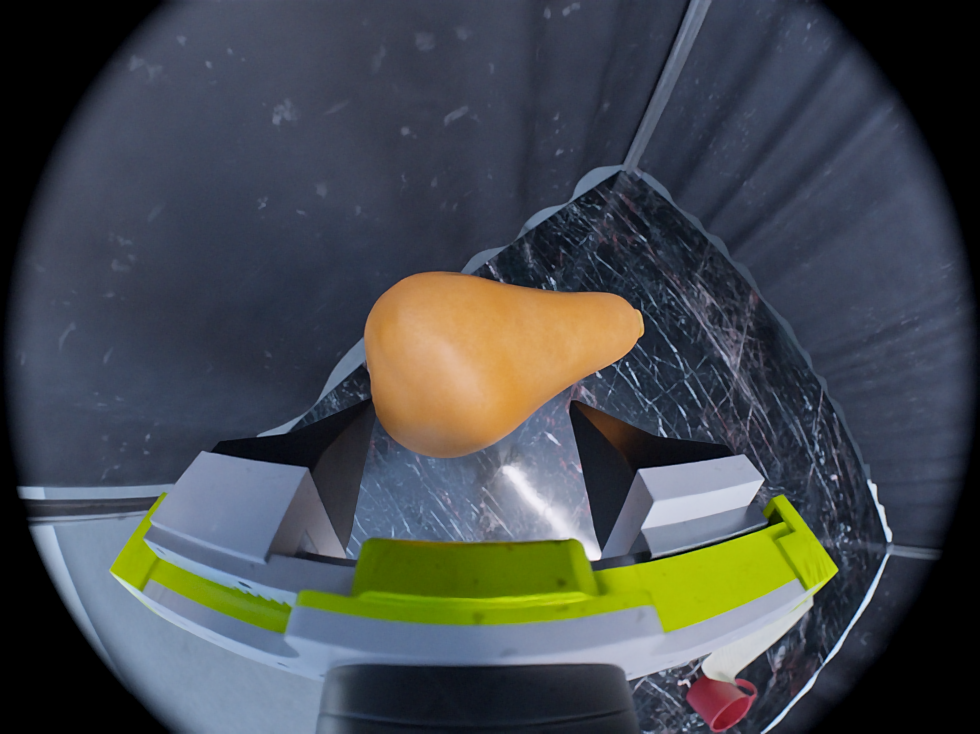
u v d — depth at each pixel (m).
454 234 0.402
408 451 0.434
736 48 0.233
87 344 0.110
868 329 0.320
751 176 0.369
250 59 0.094
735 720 0.227
